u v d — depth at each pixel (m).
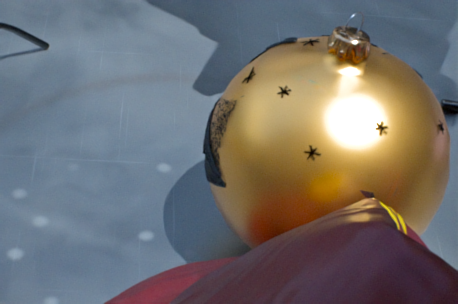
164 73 0.446
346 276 0.199
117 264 0.356
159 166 0.398
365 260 0.199
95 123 0.415
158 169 0.397
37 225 0.368
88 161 0.397
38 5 0.480
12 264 0.352
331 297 0.197
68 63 0.446
